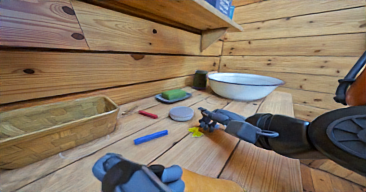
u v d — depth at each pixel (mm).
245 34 726
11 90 230
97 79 334
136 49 385
